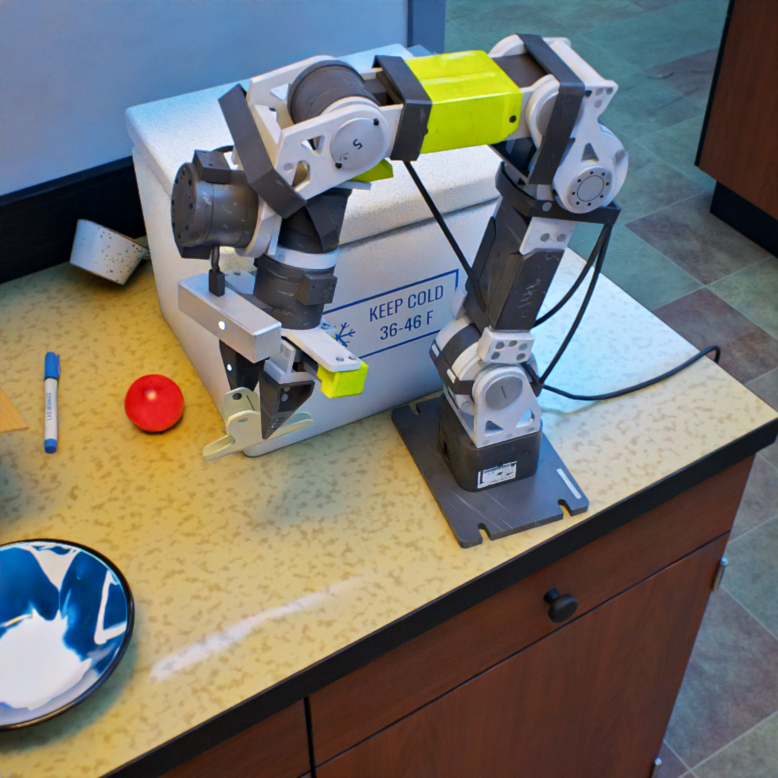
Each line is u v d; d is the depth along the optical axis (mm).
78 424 1101
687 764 1805
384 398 1099
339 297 986
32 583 936
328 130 717
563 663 1209
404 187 959
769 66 2593
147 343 1190
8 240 1236
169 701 877
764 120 2666
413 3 1358
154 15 1197
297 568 972
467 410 963
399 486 1041
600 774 1497
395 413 1099
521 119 779
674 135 3234
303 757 1012
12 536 998
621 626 1236
